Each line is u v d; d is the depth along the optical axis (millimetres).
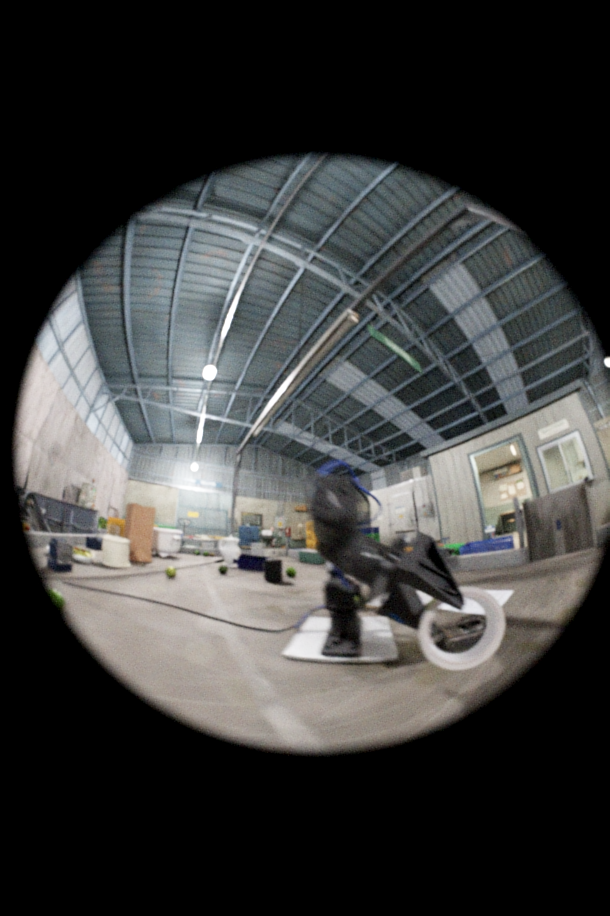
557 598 180
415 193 1264
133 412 5193
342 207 1653
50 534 409
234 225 1691
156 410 5613
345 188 1321
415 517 5915
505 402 5362
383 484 10733
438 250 2316
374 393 6455
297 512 10456
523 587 316
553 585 235
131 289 1932
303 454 10986
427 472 8648
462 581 557
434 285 3084
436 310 3599
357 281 3175
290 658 257
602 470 1160
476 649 117
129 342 2838
